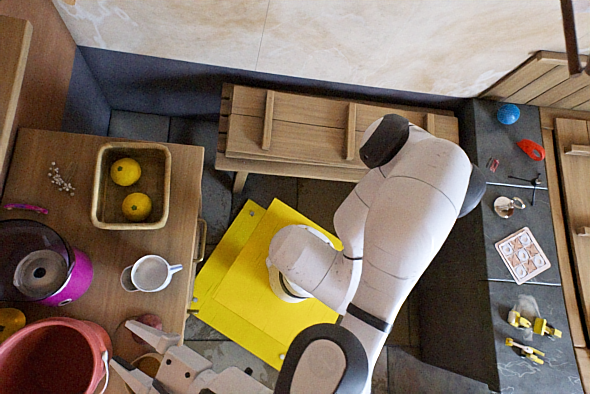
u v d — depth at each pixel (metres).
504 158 1.584
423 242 0.541
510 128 1.622
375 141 0.692
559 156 1.619
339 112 1.552
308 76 1.528
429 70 1.462
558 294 1.483
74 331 0.968
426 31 1.256
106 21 1.280
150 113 1.915
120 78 1.614
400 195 0.556
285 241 0.875
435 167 0.575
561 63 1.347
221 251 1.805
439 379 1.856
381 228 0.558
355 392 0.434
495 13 1.174
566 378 1.413
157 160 1.100
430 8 1.160
